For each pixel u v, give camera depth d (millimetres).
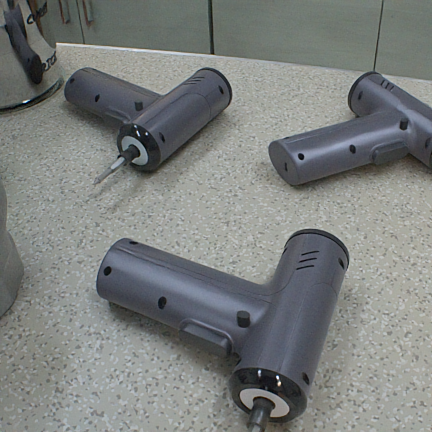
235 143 547
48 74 585
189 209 474
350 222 472
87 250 434
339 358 374
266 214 474
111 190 488
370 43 1644
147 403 342
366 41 1642
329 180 511
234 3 1623
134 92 534
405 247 453
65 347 368
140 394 346
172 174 508
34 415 330
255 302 353
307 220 471
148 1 1655
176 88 531
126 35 1742
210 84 543
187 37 1718
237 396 322
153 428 330
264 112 590
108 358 364
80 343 371
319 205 486
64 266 421
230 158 529
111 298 377
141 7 1671
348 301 410
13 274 394
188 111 515
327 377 363
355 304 408
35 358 360
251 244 448
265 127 569
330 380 361
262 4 1613
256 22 1654
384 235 462
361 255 444
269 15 1633
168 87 621
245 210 477
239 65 664
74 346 369
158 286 365
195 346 356
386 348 381
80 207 470
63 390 344
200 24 1683
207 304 354
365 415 344
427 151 505
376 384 360
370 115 525
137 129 477
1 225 356
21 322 380
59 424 327
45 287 405
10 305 388
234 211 475
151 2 1656
